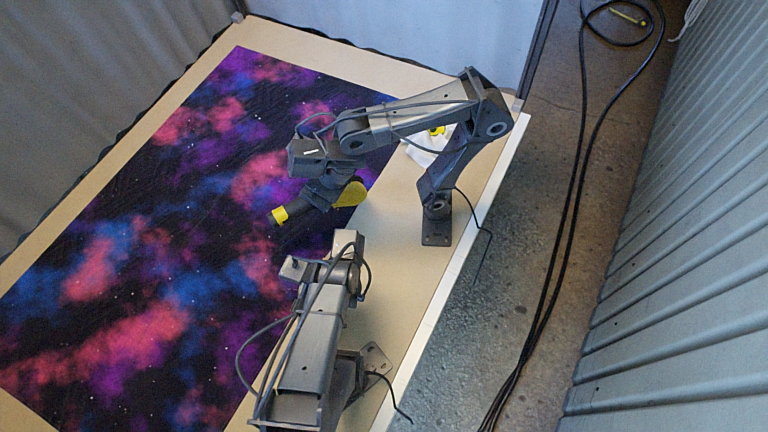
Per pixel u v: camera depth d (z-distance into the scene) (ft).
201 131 4.169
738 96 3.934
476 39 3.844
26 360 3.219
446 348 5.521
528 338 5.452
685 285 3.348
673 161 5.046
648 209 5.142
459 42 3.929
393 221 3.560
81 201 3.880
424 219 3.510
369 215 3.602
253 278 3.403
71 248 3.651
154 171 3.979
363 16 4.239
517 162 6.787
